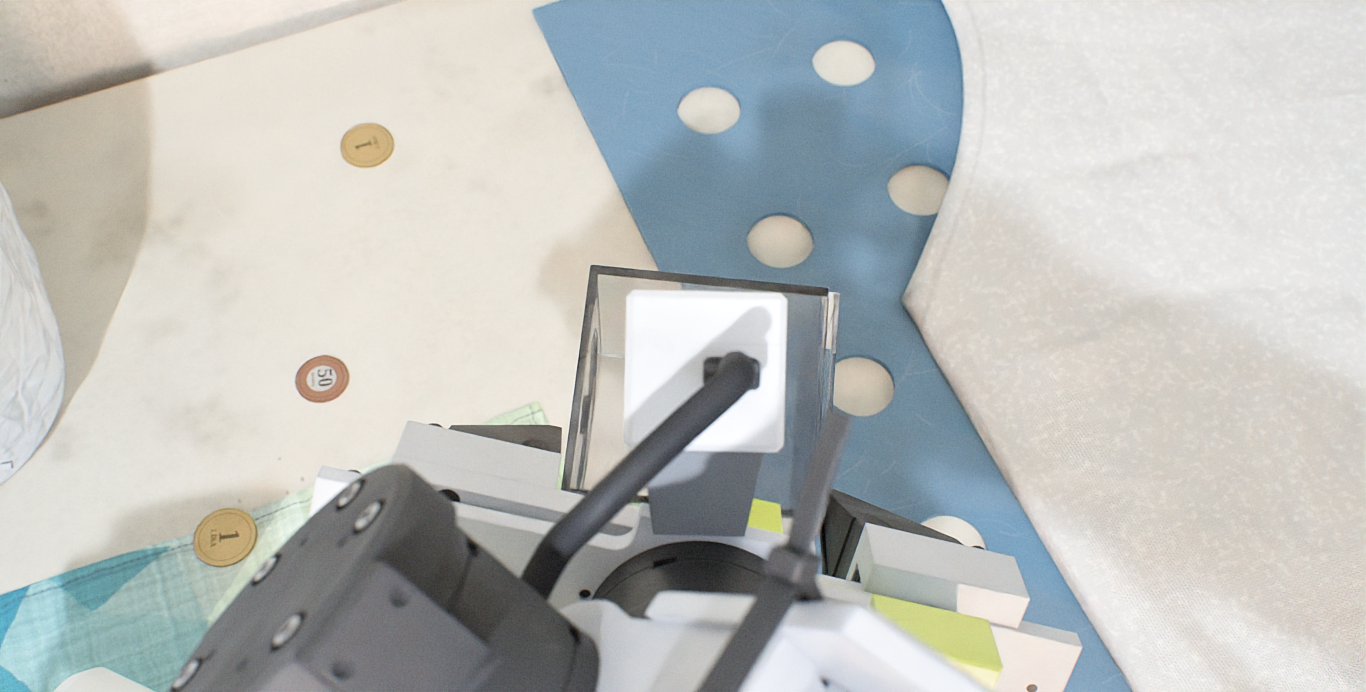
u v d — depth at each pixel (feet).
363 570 0.746
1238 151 2.384
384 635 0.723
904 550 1.276
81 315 2.293
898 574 1.249
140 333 2.278
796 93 2.467
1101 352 2.216
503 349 2.261
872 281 2.295
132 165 2.424
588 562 1.169
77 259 2.340
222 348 2.265
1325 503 2.103
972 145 2.387
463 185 2.405
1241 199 2.342
